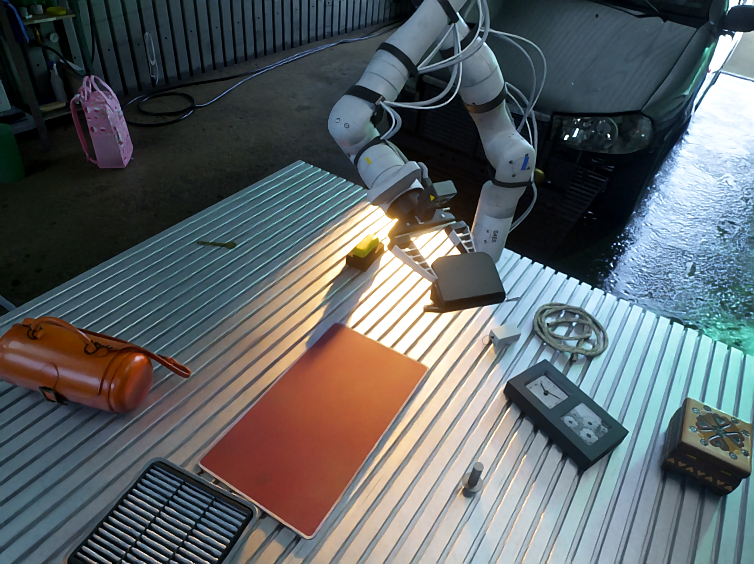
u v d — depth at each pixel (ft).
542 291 4.327
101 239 7.937
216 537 2.423
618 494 2.950
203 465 2.824
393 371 3.456
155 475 2.636
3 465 2.722
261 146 10.733
